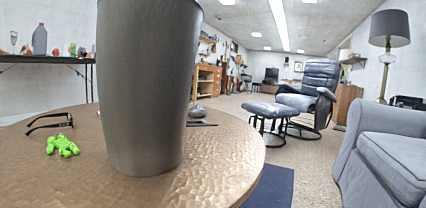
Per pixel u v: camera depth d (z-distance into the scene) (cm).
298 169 104.7
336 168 88.8
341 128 209.2
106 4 15.1
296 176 95.7
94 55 135.5
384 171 39.8
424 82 84.4
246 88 663.6
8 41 79.5
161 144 23.6
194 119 62.8
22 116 100.8
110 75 17.7
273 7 257.1
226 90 519.6
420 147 39.1
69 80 147.9
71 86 151.6
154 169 24.4
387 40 100.9
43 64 115.5
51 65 124.1
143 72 18.2
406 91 108.8
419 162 29.4
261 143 45.2
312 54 632.2
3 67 79.9
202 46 414.5
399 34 83.1
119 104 18.9
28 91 105.0
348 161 76.2
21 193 11.8
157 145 23.2
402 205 28.7
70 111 49.5
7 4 70.5
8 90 86.7
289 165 110.4
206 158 34.0
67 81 145.7
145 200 19.0
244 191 24.0
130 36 16.2
